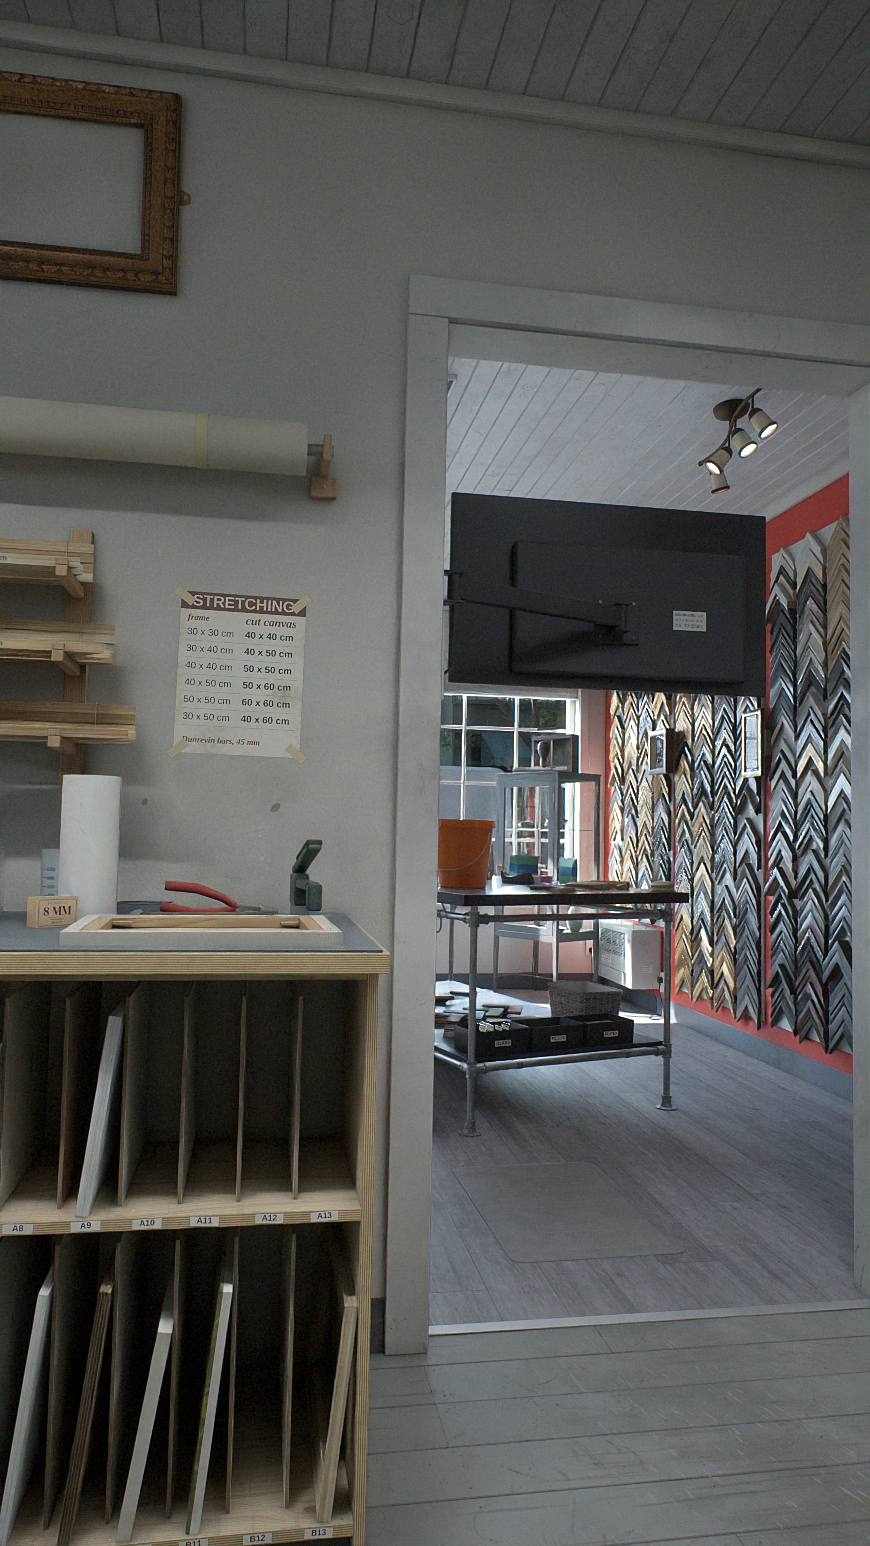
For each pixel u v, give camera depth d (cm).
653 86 228.4
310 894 189.2
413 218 228.5
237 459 206.0
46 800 207.6
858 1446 182.5
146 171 216.8
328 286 224.2
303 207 224.3
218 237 220.7
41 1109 172.7
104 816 180.6
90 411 199.9
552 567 260.9
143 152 217.2
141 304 217.0
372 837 218.4
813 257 244.9
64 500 211.9
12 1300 155.6
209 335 219.1
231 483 217.9
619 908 440.8
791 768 475.0
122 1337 154.2
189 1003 153.7
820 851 448.9
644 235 237.7
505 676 260.1
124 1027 152.4
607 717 740.9
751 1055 510.5
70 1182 154.0
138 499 214.4
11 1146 151.7
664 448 438.8
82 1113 163.0
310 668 218.4
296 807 216.0
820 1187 319.2
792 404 392.3
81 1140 162.9
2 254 210.2
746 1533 159.0
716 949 545.9
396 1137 213.6
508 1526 159.4
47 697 208.9
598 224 235.9
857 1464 177.2
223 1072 182.2
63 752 201.0
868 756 248.5
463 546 260.3
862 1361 212.5
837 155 244.4
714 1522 161.3
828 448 435.3
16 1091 153.8
